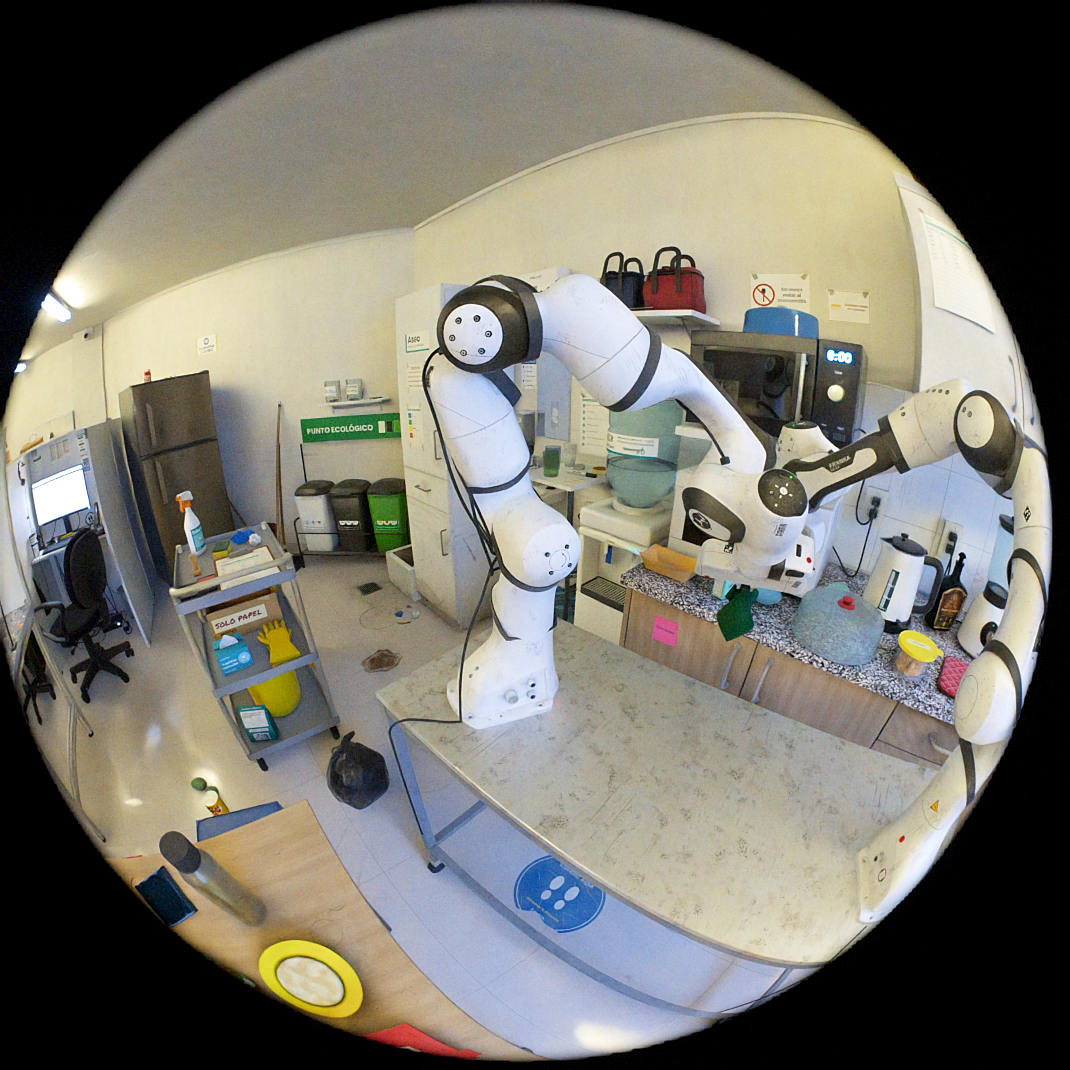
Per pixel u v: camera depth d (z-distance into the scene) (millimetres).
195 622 2300
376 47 543
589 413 1837
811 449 692
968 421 292
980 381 511
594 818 521
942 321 549
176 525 2475
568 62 735
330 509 3028
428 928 881
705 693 755
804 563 544
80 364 2431
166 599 2527
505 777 596
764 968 592
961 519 808
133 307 2486
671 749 634
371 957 366
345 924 413
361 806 1232
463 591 2294
